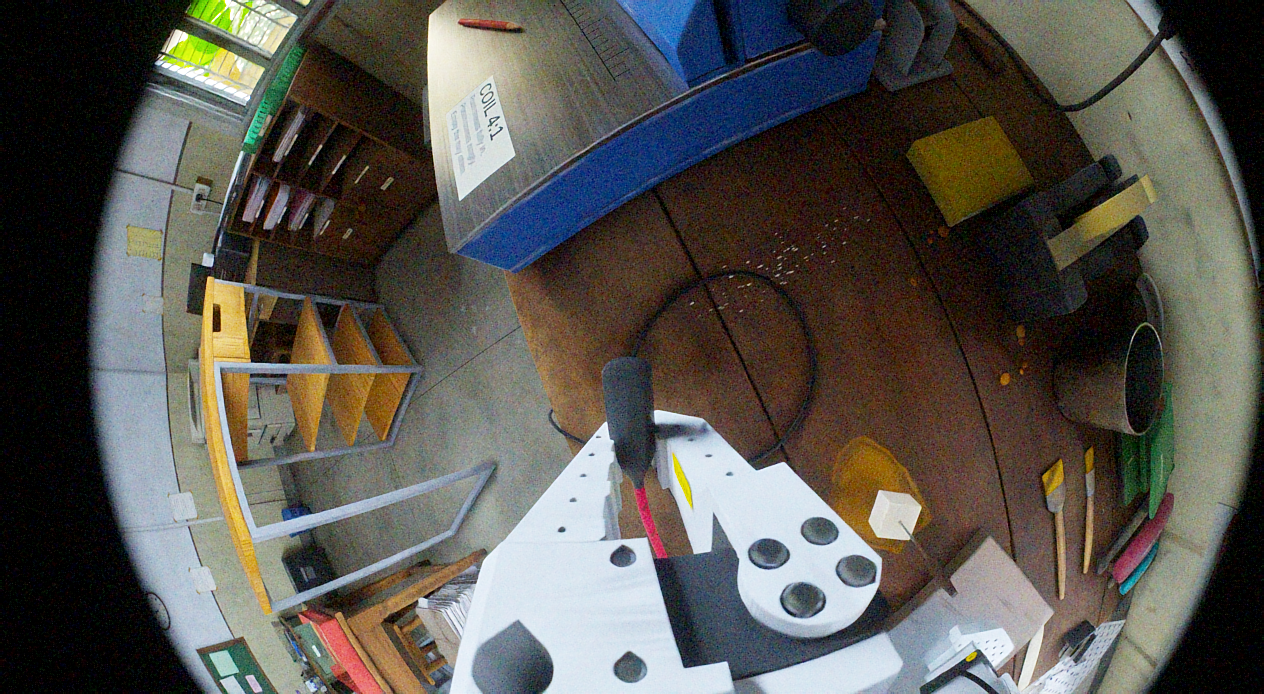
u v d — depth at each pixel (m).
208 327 0.434
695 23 0.126
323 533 1.689
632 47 0.180
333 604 0.717
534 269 0.286
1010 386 0.193
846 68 0.184
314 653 0.879
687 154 0.228
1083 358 0.146
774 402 0.237
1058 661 0.123
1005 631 0.153
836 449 0.225
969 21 0.195
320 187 0.862
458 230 0.201
